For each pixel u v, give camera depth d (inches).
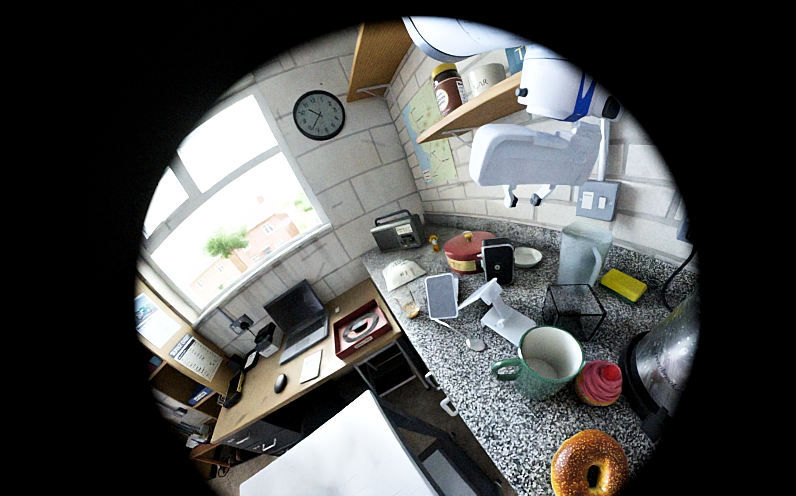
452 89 11.03
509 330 11.43
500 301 11.61
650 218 7.28
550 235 16.32
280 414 25.43
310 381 22.56
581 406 6.54
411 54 13.30
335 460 7.52
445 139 21.29
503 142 5.50
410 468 6.52
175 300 22.37
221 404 27.57
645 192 6.73
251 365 31.06
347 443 8.25
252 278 30.14
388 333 25.35
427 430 18.50
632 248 9.66
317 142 24.40
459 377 10.82
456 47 3.09
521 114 11.16
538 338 8.23
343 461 7.41
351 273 41.62
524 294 14.19
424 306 17.76
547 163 6.31
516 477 5.50
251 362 32.18
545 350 8.63
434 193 33.76
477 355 11.60
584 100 3.00
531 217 18.26
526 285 14.90
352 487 6.20
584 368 6.92
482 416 8.43
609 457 3.80
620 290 9.50
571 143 5.18
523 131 4.99
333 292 41.67
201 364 23.92
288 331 34.22
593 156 5.48
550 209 15.45
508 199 9.00
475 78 8.35
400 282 22.75
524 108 10.23
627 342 7.39
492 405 8.70
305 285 33.00
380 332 25.03
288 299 32.42
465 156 20.82
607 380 5.28
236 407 22.19
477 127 15.27
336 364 23.75
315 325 33.20
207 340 28.26
